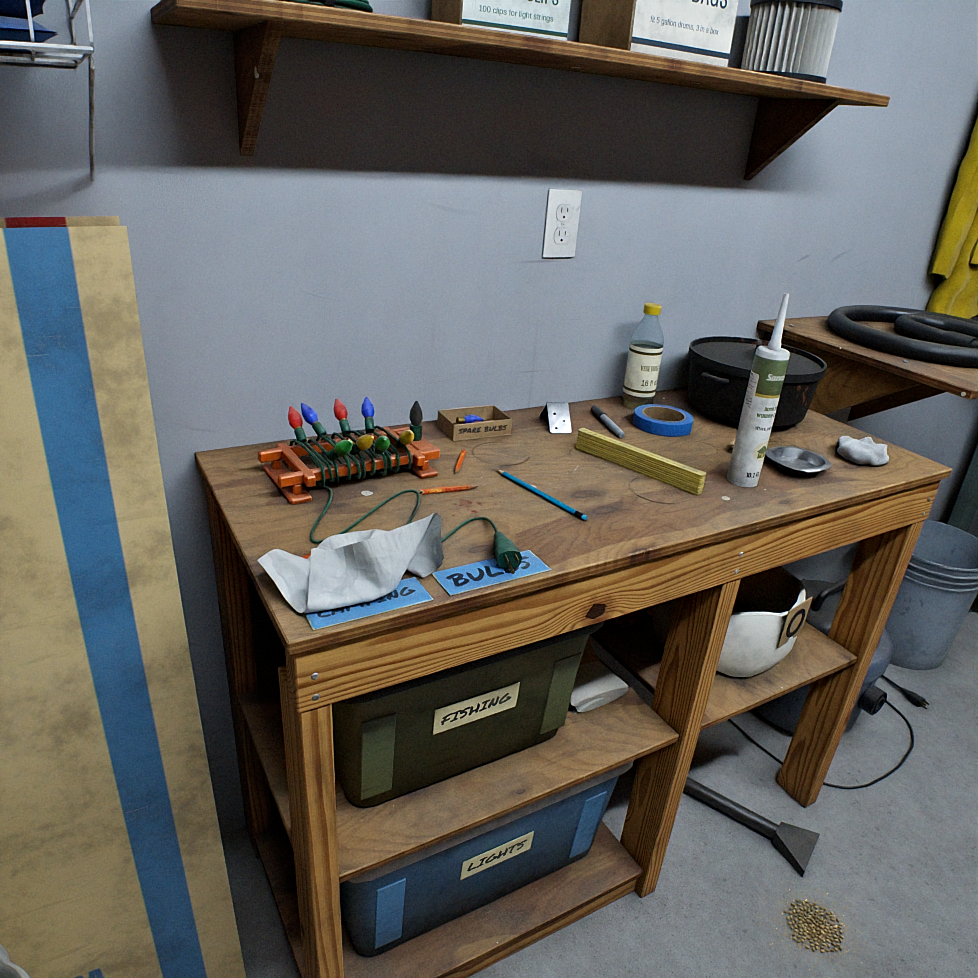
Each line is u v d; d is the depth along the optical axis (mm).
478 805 1100
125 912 1074
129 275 835
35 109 869
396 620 809
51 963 1038
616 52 995
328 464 1035
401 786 1087
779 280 1630
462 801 1105
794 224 1580
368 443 1028
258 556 892
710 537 1028
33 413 828
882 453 1279
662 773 1321
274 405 1181
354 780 1043
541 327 1371
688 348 1580
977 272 1878
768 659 1383
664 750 1305
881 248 1758
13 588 871
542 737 1208
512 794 1123
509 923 1307
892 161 1649
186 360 1085
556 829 1313
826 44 1201
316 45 990
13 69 842
